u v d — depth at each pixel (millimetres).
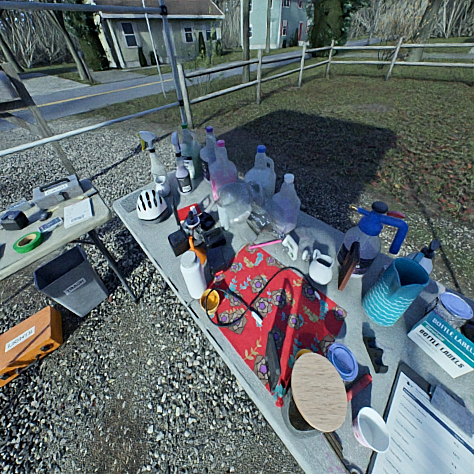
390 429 444
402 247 1790
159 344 1314
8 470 961
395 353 550
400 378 507
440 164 2802
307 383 340
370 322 612
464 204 2191
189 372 1198
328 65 8564
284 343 581
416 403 472
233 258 815
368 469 406
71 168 2723
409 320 610
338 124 4284
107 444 997
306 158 3195
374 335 585
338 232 891
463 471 397
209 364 1225
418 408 466
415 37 10192
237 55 22621
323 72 9344
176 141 993
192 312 663
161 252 860
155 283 1656
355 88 6766
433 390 483
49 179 3091
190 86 8660
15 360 1177
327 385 337
